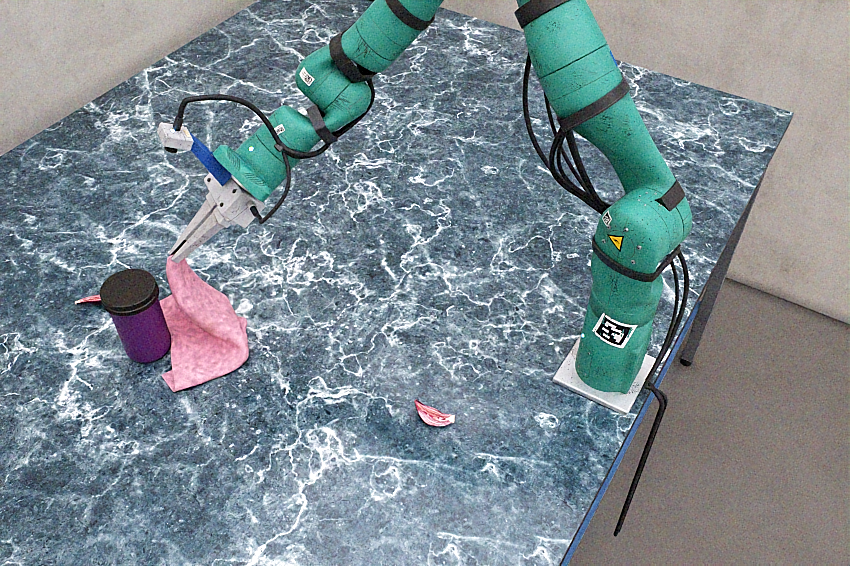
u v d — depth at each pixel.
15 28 1.573
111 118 1.698
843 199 2.205
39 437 1.143
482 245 1.435
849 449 2.129
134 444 1.137
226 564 1.015
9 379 1.214
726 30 2.092
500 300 1.341
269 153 1.092
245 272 1.380
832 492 2.038
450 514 1.067
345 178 1.565
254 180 1.062
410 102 1.754
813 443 2.140
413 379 1.223
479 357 1.255
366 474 1.107
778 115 1.735
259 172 1.096
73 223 1.463
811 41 1.997
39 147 1.623
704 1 2.076
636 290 1.035
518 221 1.482
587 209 1.508
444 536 1.045
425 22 1.006
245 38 1.940
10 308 1.315
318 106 1.096
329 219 1.479
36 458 1.119
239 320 1.289
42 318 1.301
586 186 1.034
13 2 1.549
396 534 1.046
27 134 1.688
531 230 1.465
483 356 1.256
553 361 1.251
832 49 1.983
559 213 1.499
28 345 1.261
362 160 1.606
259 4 2.062
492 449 1.138
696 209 1.512
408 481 1.100
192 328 1.285
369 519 1.060
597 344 1.139
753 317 2.456
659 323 1.309
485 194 1.535
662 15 2.157
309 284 1.362
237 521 1.056
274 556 1.023
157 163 1.591
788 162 2.224
